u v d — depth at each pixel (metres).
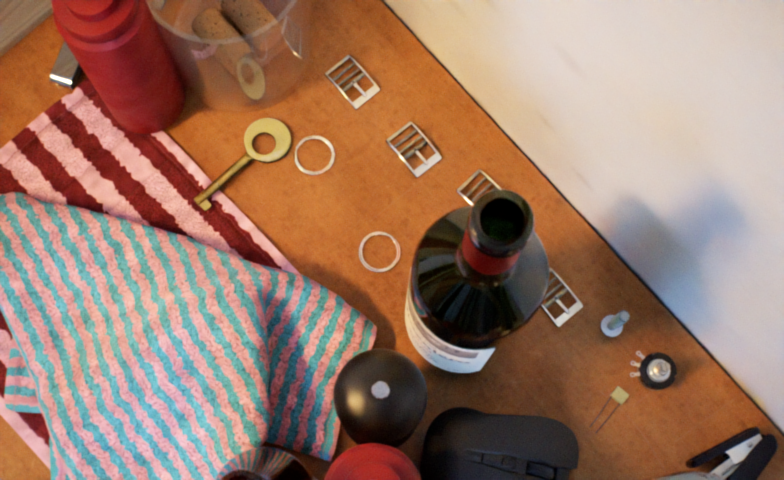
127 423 0.746
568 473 0.769
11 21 0.823
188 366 0.741
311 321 0.780
